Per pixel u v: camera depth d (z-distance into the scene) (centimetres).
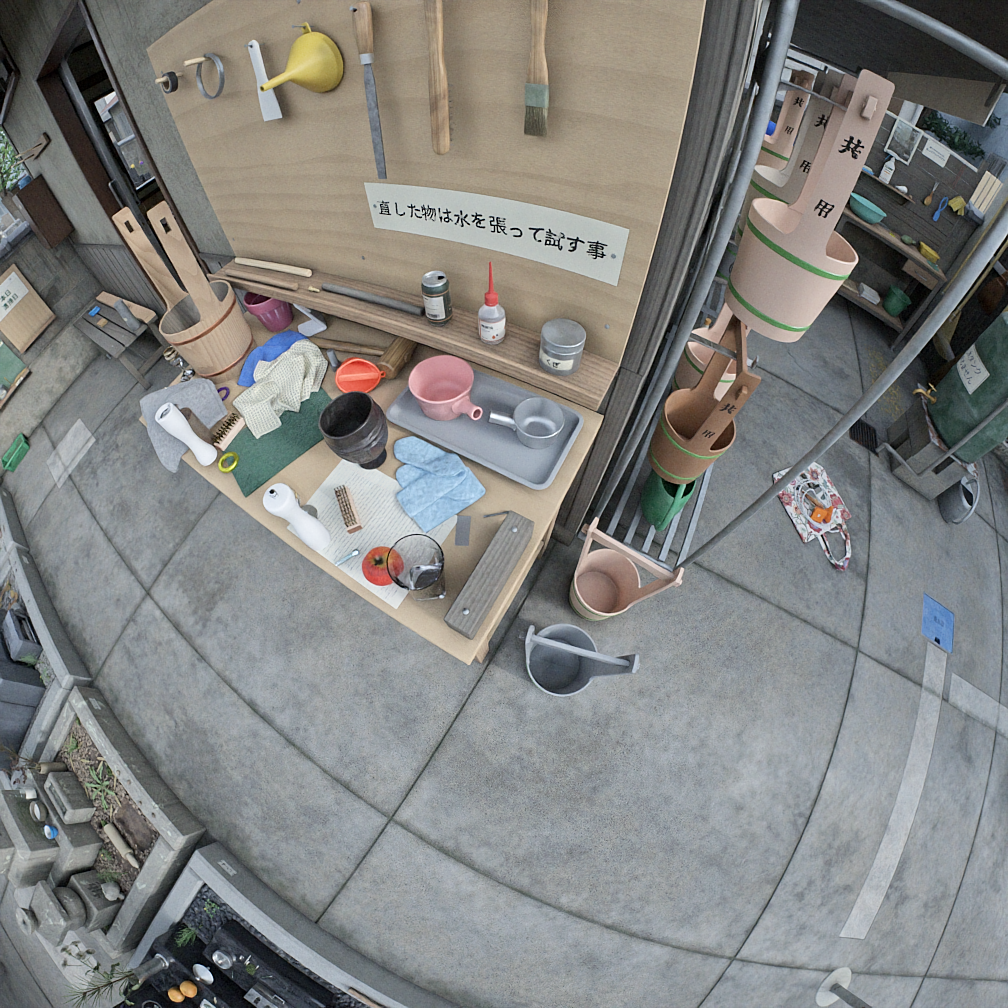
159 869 84.7
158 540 167.5
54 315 199.0
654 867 96.8
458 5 27.9
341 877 101.2
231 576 157.3
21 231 141.5
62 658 125.2
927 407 132.0
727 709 120.7
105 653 140.4
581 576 148.2
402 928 91.5
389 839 108.6
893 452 152.4
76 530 173.7
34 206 125.4
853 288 207.7
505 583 69.6
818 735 109.1
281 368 95.0
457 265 69.0
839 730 108.0
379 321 76.2
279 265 91.2
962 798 70.7
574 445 82.6
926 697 102.9
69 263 195.4
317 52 36.4
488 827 109.9
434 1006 69.7
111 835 86.7
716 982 65.7
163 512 174.9
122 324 197.2
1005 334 70.9
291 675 137.4
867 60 42.9
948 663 106.6
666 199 40.7
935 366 182.6
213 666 139.0
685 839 100.2
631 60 27.3
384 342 101.2
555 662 134.2
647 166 38.0
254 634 145.2
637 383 73.5
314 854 105.2
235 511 172.3
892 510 149.0
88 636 144.2
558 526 146.4
